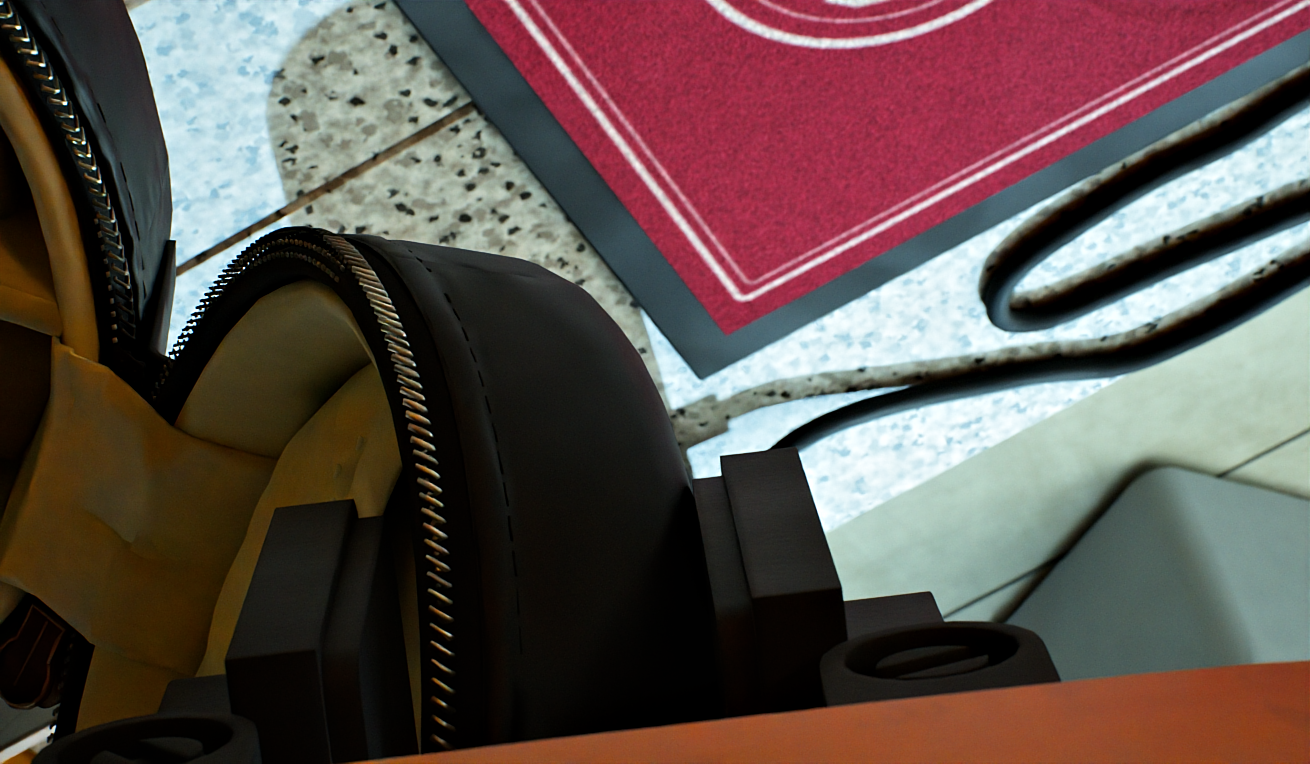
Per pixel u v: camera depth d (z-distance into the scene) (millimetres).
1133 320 818
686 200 744
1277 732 140
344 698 194
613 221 745
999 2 724
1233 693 149
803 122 736
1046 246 783
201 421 280
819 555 199
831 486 836
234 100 697
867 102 736
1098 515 2466
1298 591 2395
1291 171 793
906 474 840
